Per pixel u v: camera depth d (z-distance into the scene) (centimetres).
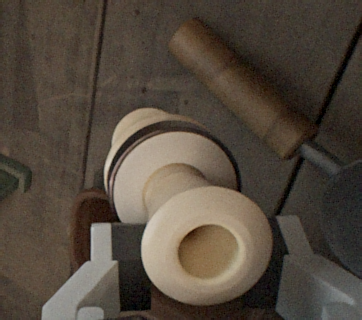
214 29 39.8
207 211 14.1
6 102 54.6
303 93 38.7
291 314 16.2
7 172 57.8
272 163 42.5
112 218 52.2
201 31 38.5
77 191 55.4
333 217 37.6
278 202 43.9
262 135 37.0
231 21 38.9
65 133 52.3
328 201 37.1
